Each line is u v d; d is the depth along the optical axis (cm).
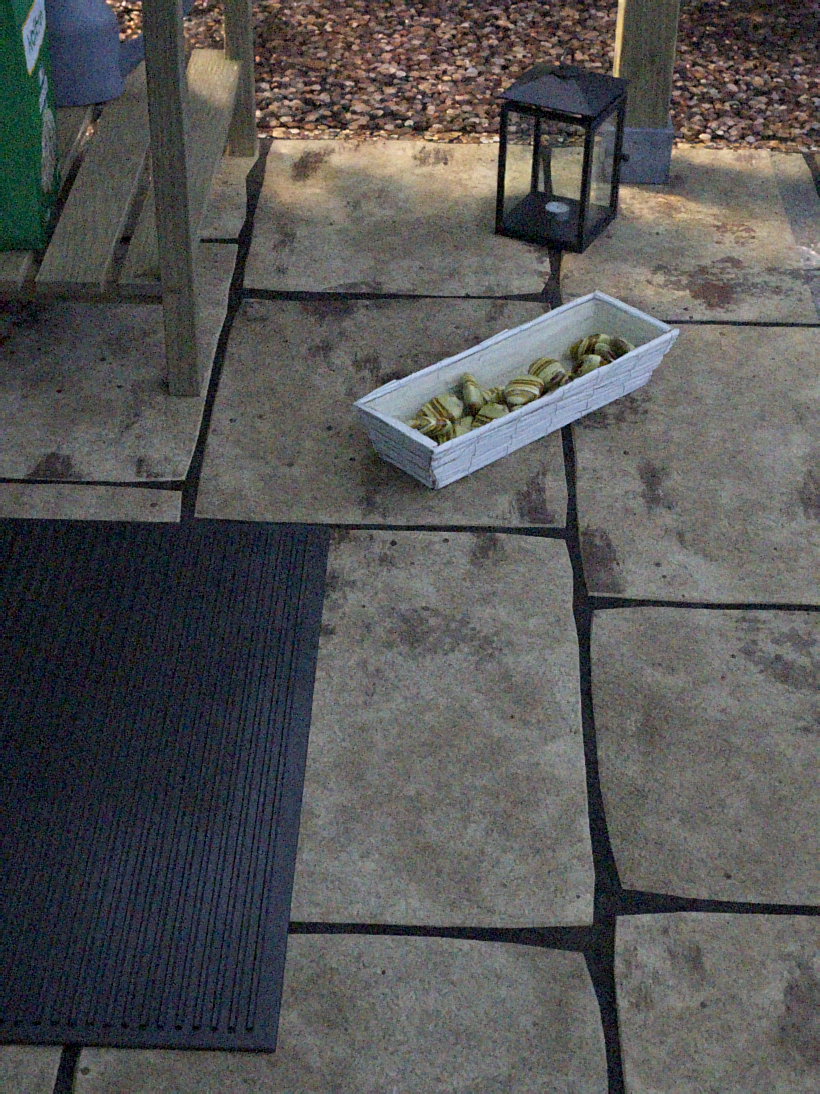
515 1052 165.1
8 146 240.6
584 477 239.5
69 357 261.8
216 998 168.2
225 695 202.6
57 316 271.2
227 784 191.4
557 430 248.5
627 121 305.3
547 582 221.3
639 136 305.7
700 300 278.2
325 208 301.2
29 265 249.9
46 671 204.8
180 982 170.1
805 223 299.7
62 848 183.0
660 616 216.2
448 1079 162.7
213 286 279.1
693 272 285.5
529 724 200.6
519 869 183.2
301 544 225.4
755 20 373.4
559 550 226.5
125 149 276.9
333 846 185.4
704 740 199.2
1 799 189.0
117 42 288.3
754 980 172.3
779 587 221.0
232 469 239.7
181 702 201.6
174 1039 164.9
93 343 265.1
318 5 376.0
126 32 363.5
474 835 186.9
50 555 222.7
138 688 203.3
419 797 191.2
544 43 360.7
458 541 227.5
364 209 301.1
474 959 173.9
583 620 215.9
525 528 230.6
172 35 223.3
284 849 184.0
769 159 319.4
